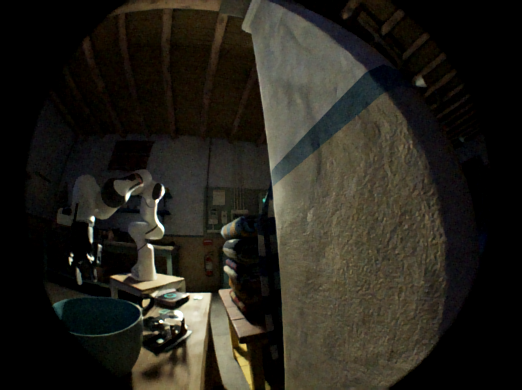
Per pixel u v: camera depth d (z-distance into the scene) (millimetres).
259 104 2257
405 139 78
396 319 64
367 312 91
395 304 70
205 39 1133
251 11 581
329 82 149
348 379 70
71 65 570
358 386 55
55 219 920
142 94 1635
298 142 219
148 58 1145
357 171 125
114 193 349
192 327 313
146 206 796
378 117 98
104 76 1066
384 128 94
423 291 53
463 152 2360
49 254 912
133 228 771
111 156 2041
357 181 125
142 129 2333
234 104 2215
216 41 1113
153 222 850
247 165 3027
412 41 709
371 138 108
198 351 209
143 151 2317
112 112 1625
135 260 1798
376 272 95
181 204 2357
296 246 212
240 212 2599
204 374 144
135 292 552
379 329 73
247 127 2786
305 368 135
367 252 108
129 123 2089
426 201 65
